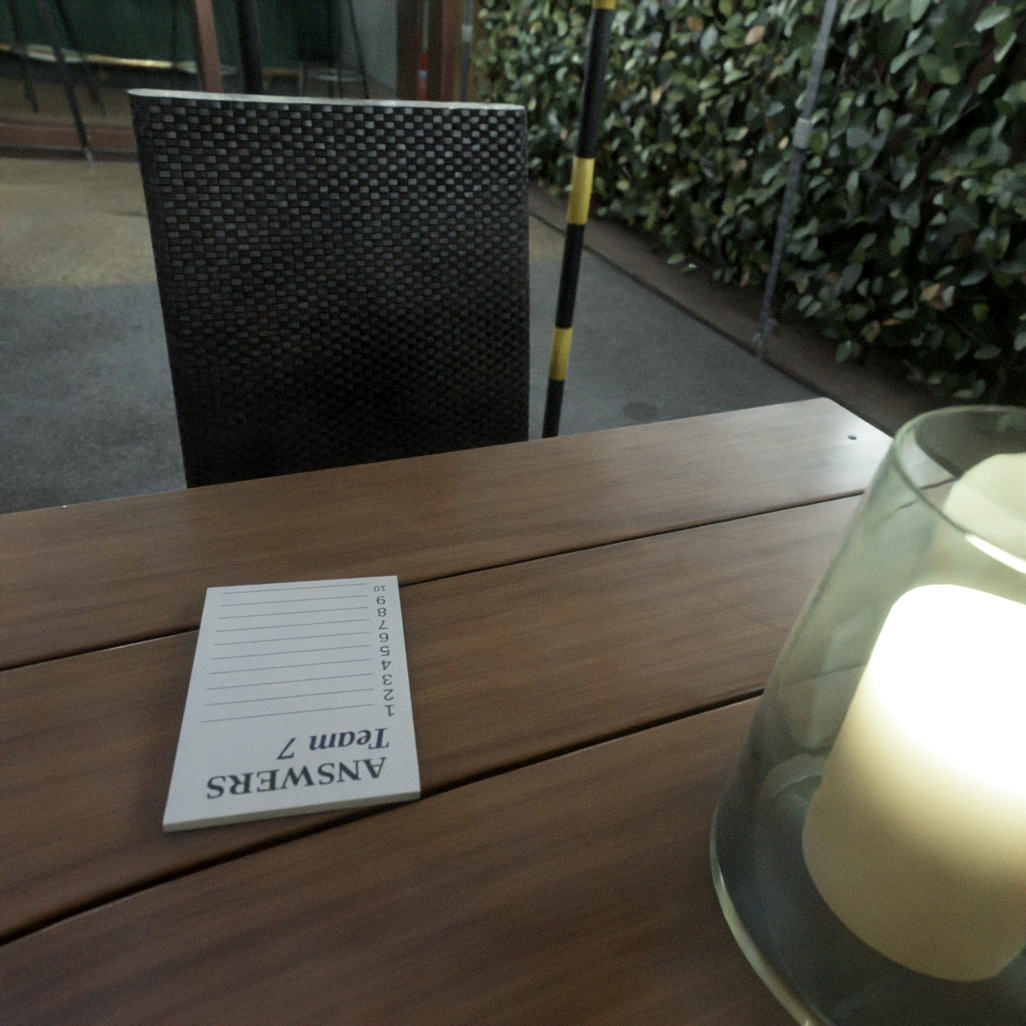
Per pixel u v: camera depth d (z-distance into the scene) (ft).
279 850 1.114
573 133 12.131
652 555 1.734
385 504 1.813
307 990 0.976
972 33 6.934
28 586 1.505
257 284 2.677
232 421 2.804
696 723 1.359
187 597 1.512
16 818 1.131
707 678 1.445
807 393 8.291
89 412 6.790
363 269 2.796
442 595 1.570
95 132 13.340
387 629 1.452
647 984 1.011
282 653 1.384
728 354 8.993
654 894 1.105
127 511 1.716
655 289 10.456
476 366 3.093
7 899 1.047
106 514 1.702
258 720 1.264
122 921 1.029
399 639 1.433
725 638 1.536
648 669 1.450
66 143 13.264
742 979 1.028
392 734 1.261
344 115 2.620
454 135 2.775
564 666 1.438
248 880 1.077
